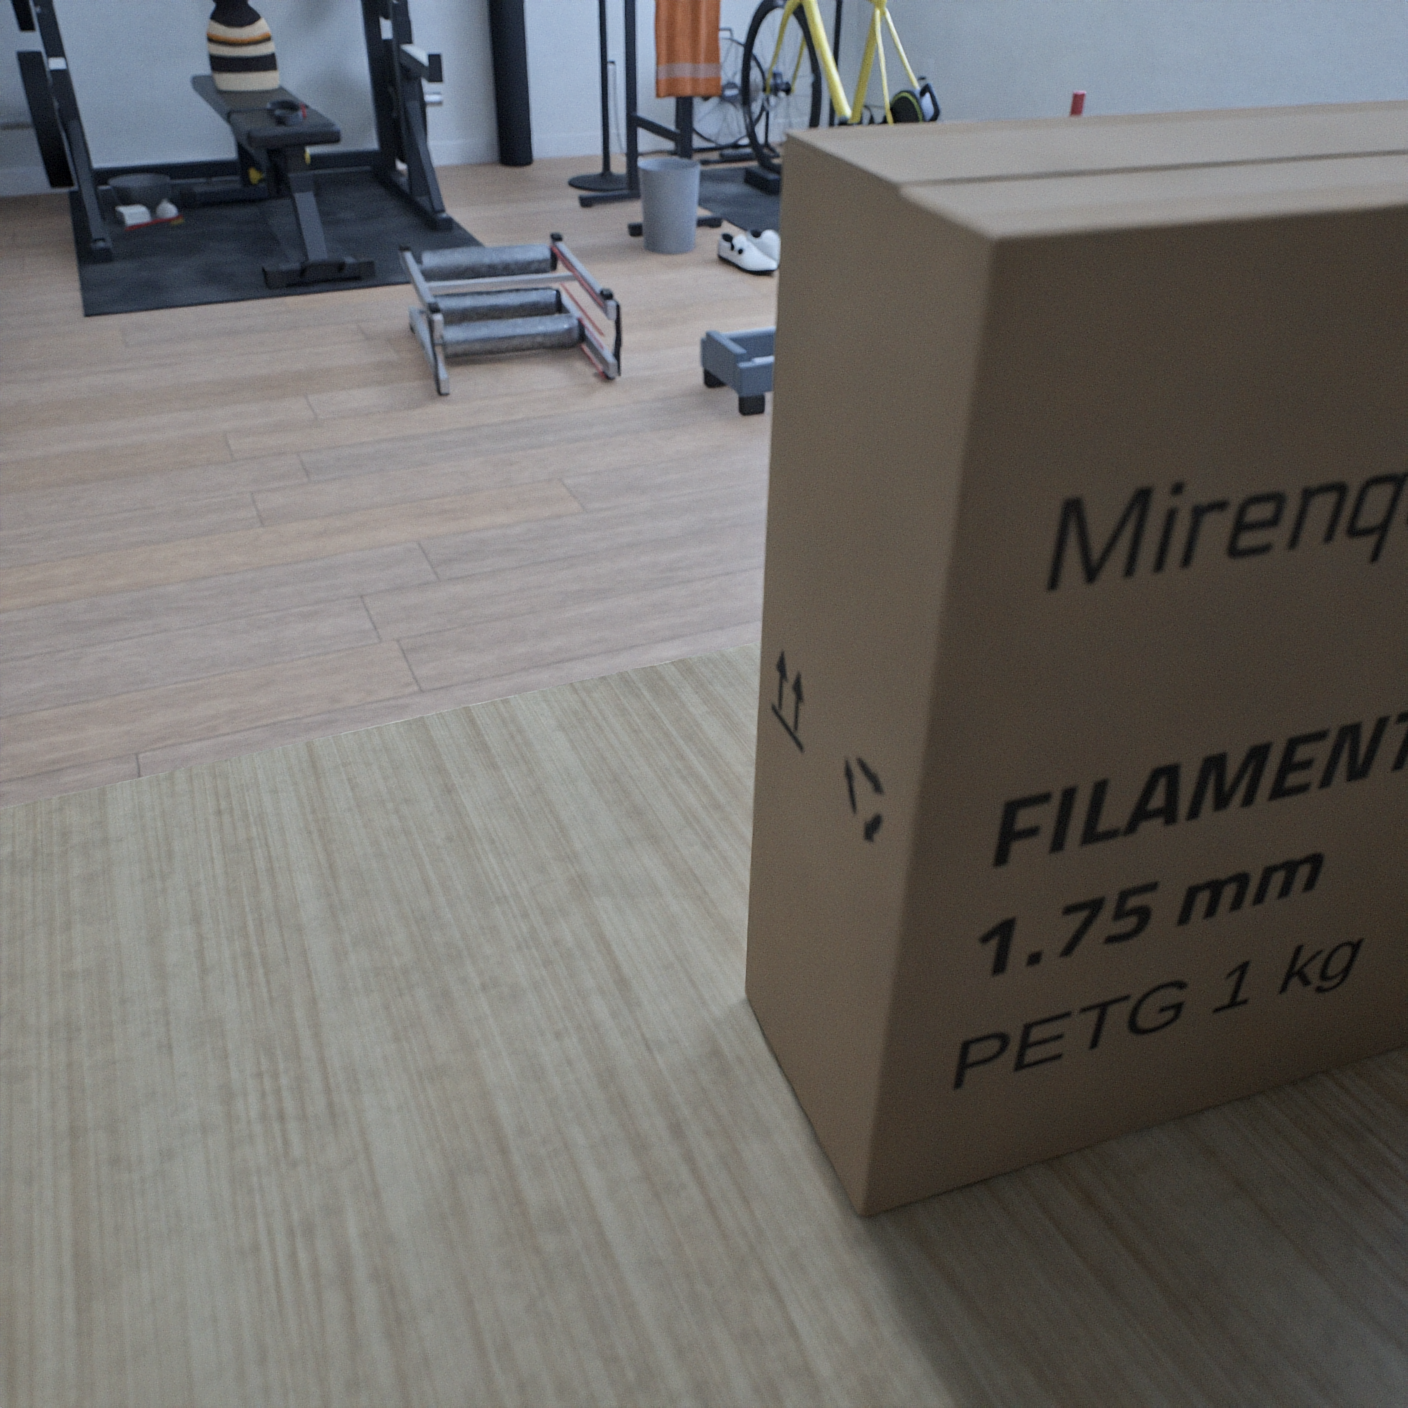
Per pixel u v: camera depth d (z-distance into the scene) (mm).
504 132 5385
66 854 368
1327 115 232
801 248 213
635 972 333
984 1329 254
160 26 4819
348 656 2158
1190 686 216
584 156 5666
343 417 3054
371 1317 254
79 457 2835
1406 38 3495
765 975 306
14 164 4858
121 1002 322
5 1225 270
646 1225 272
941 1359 249
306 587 2355
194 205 4737
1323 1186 282
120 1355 247
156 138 5003
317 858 369
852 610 220
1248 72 3990
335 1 5009
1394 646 229
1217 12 4048
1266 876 254
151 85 4905
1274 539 204
